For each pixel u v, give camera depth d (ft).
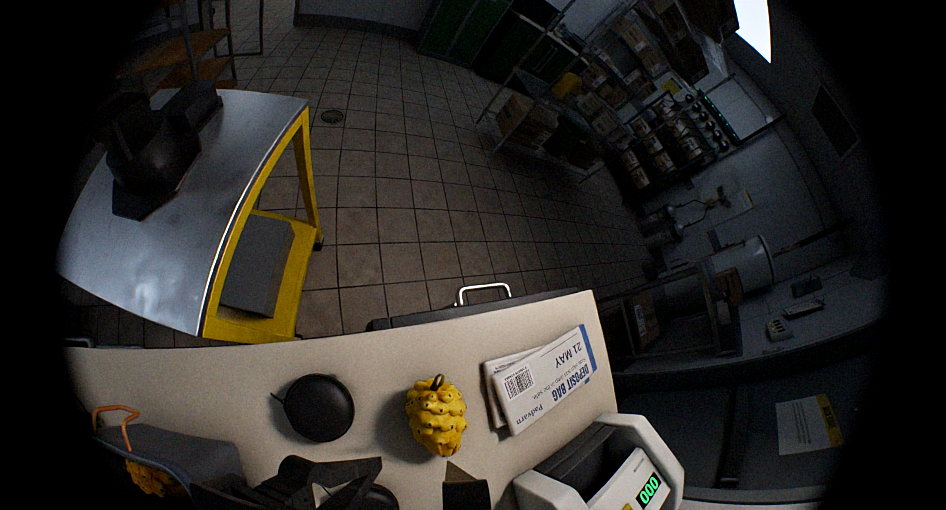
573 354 1.269
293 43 3.721
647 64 6.680
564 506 0.630
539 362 1.133
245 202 0.812
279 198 2.864
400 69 5.281
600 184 8.696
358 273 3.208
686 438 1.887
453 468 0.361
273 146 0.906
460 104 5.872
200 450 0.287
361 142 3.905
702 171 6.835
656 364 4.271
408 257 3.679
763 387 1.649
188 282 0.543
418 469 0.756
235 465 0.377
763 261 4.102
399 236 3.716
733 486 0.723
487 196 5.003
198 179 0.633
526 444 1.019
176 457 0.184
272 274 1.783
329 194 3.317
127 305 0.307
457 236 4.270
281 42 3.520
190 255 0.569
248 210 0.859
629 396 3.944
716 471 1.084
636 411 3.243
